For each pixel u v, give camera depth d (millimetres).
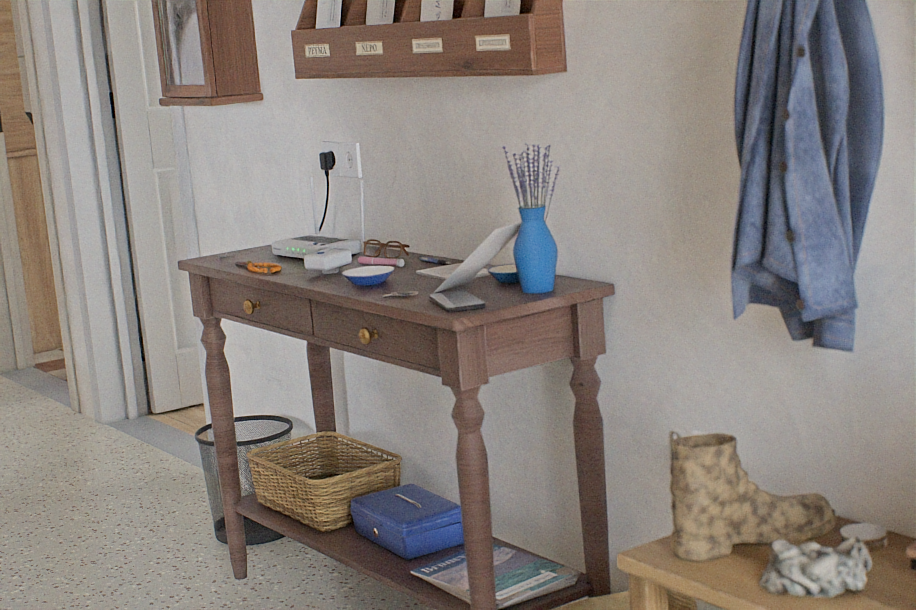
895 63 2268
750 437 2667
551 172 2997
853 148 2342
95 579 3801
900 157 2292
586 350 2876
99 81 5150
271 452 3687
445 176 3304
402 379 3603
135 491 4503
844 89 2251
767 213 2327
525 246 2813
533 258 2810
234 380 4372
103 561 3927
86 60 5101
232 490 3671
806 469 2569
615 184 2845
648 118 2738
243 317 3439
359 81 3525
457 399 2752
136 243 5241
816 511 2425
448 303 2767
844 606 2151
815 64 2288
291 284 3149
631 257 2844
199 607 3564
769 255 2301
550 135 2979
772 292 2435
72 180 5134
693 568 2339
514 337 2800
